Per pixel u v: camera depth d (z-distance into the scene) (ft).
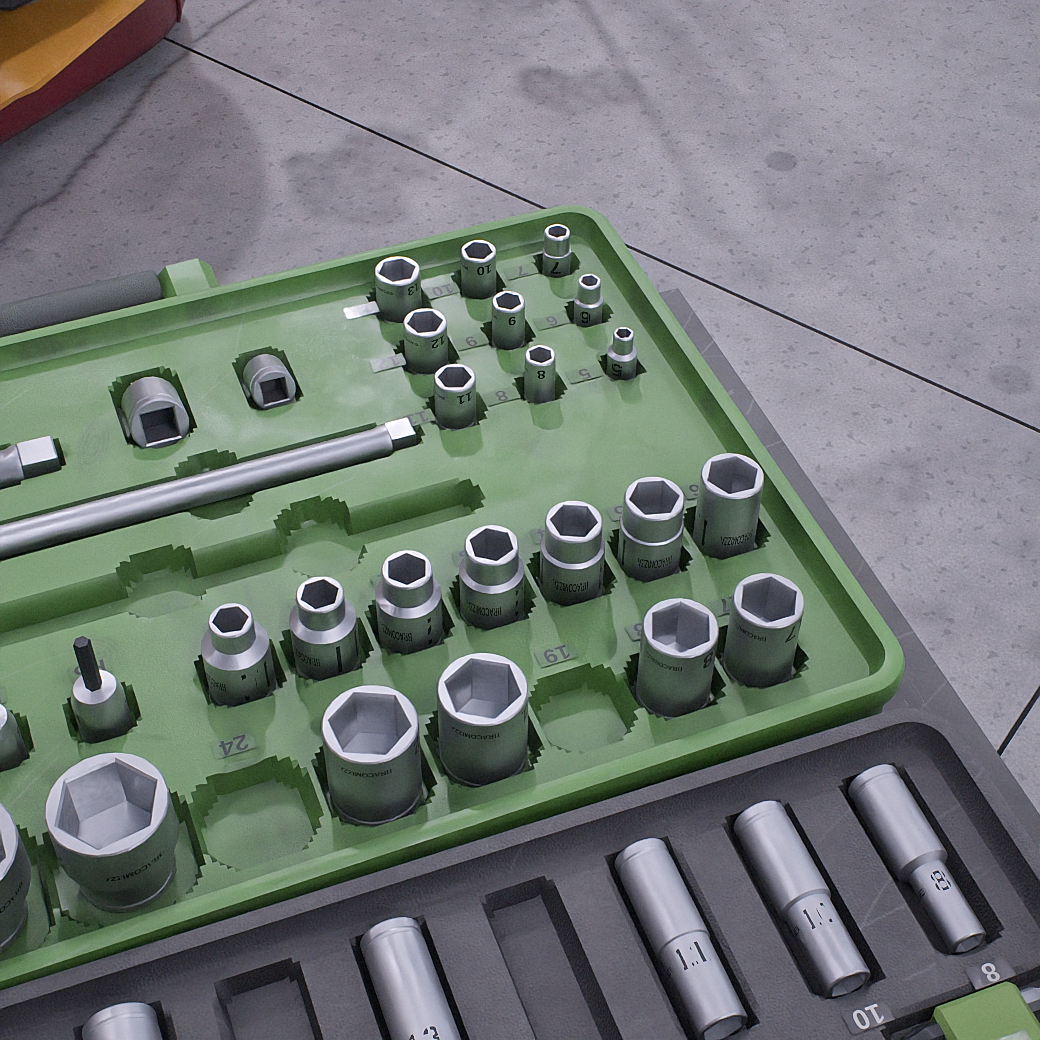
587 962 1.691
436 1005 1.627
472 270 2.350
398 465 2.150
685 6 8.738
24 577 2.021
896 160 7.851
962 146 7.929
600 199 7.636
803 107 8.134
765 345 6.981
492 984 1.671
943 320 7.094
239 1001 1.685
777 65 8.376
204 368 2.270
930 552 6.222
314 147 7.888
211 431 2.189
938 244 7.436
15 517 2.086
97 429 2.190
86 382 2.250
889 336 7.024
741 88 8.239
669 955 1.677
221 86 8.219
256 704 1.898
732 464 2.044
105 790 1.756
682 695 1.882
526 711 1.810
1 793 1.816
